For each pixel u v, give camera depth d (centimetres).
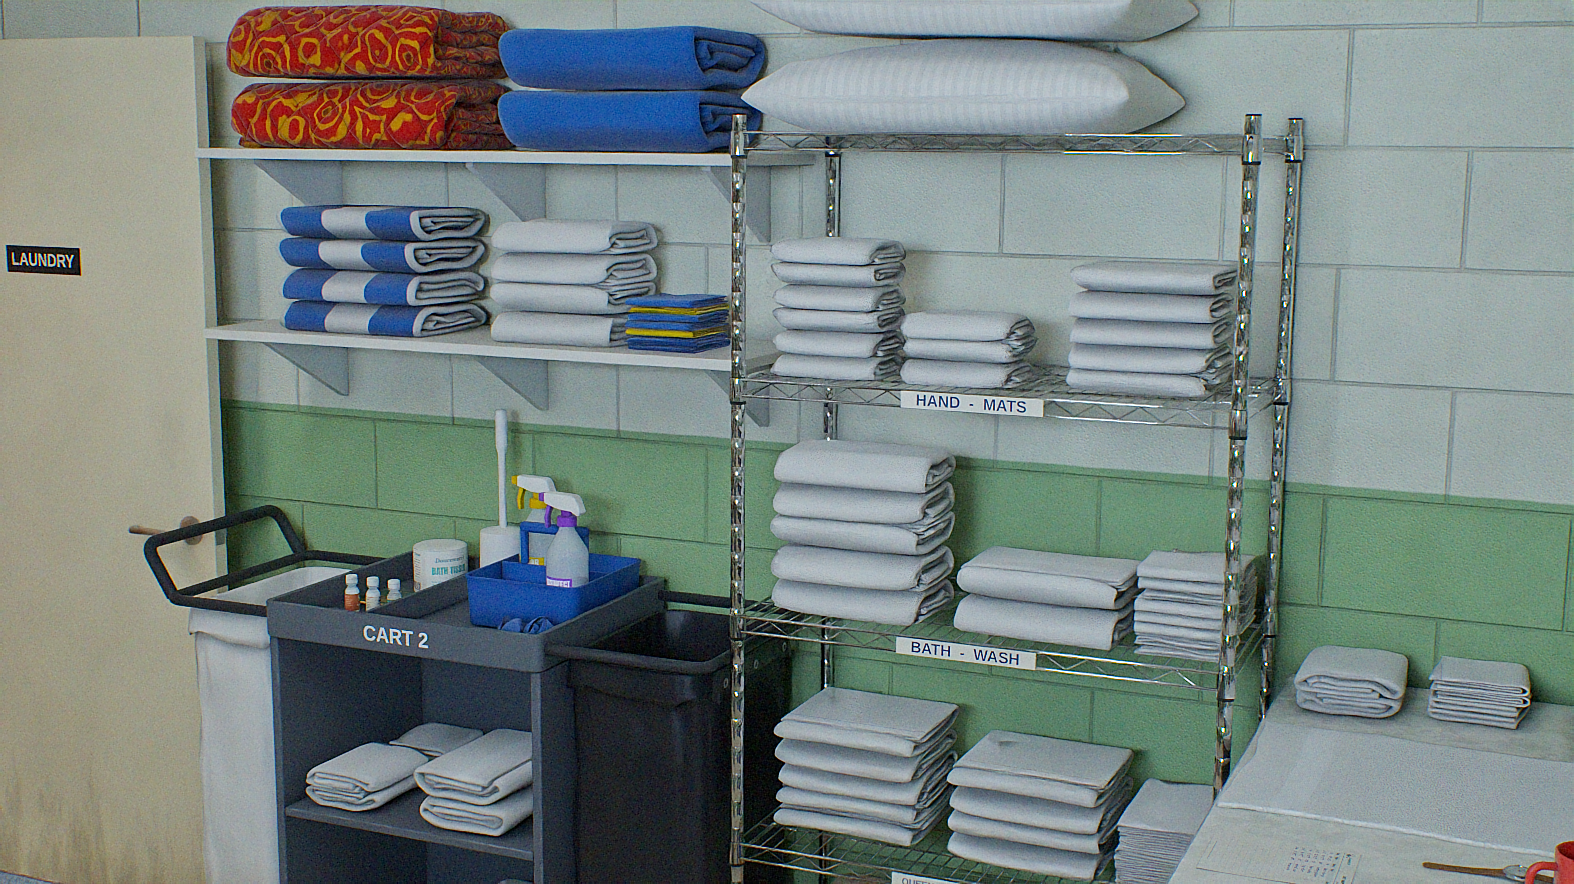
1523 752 285.7
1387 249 312.0
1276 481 322.0
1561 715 304.5
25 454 418.1
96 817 425.3
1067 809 313.0
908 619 312.6
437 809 346.2
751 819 345.3
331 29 352.6
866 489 316.0
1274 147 316.9
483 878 400.3
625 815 332.6
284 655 355.6
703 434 368.6
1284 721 300.1
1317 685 302.4
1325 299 317.2
